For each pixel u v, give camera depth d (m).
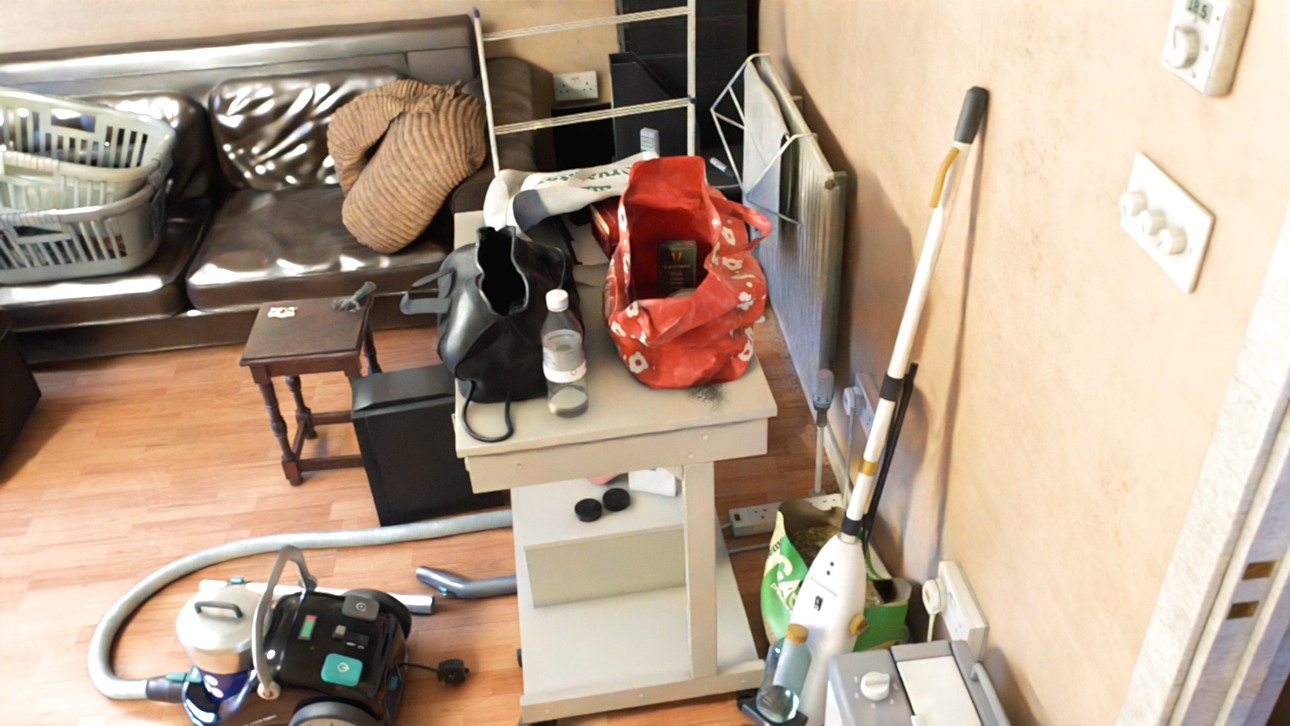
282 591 2.413
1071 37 1.256
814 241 2.348
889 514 2.263
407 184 2.954
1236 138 0.966
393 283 3.124
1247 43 0.938
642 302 1.672
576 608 2.248
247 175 3.453
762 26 3.104
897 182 1.977
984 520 1.703
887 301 2.119
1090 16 1.206
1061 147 1.309
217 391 3.107
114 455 2.894
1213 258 1.020
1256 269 0.957
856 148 2.232
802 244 2.475
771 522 2.521
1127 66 1.139
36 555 2.599
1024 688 1.606
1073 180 1.287
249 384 3.127
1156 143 1.098
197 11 3.544
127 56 3.436
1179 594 1.112
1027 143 1.404
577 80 3.772
